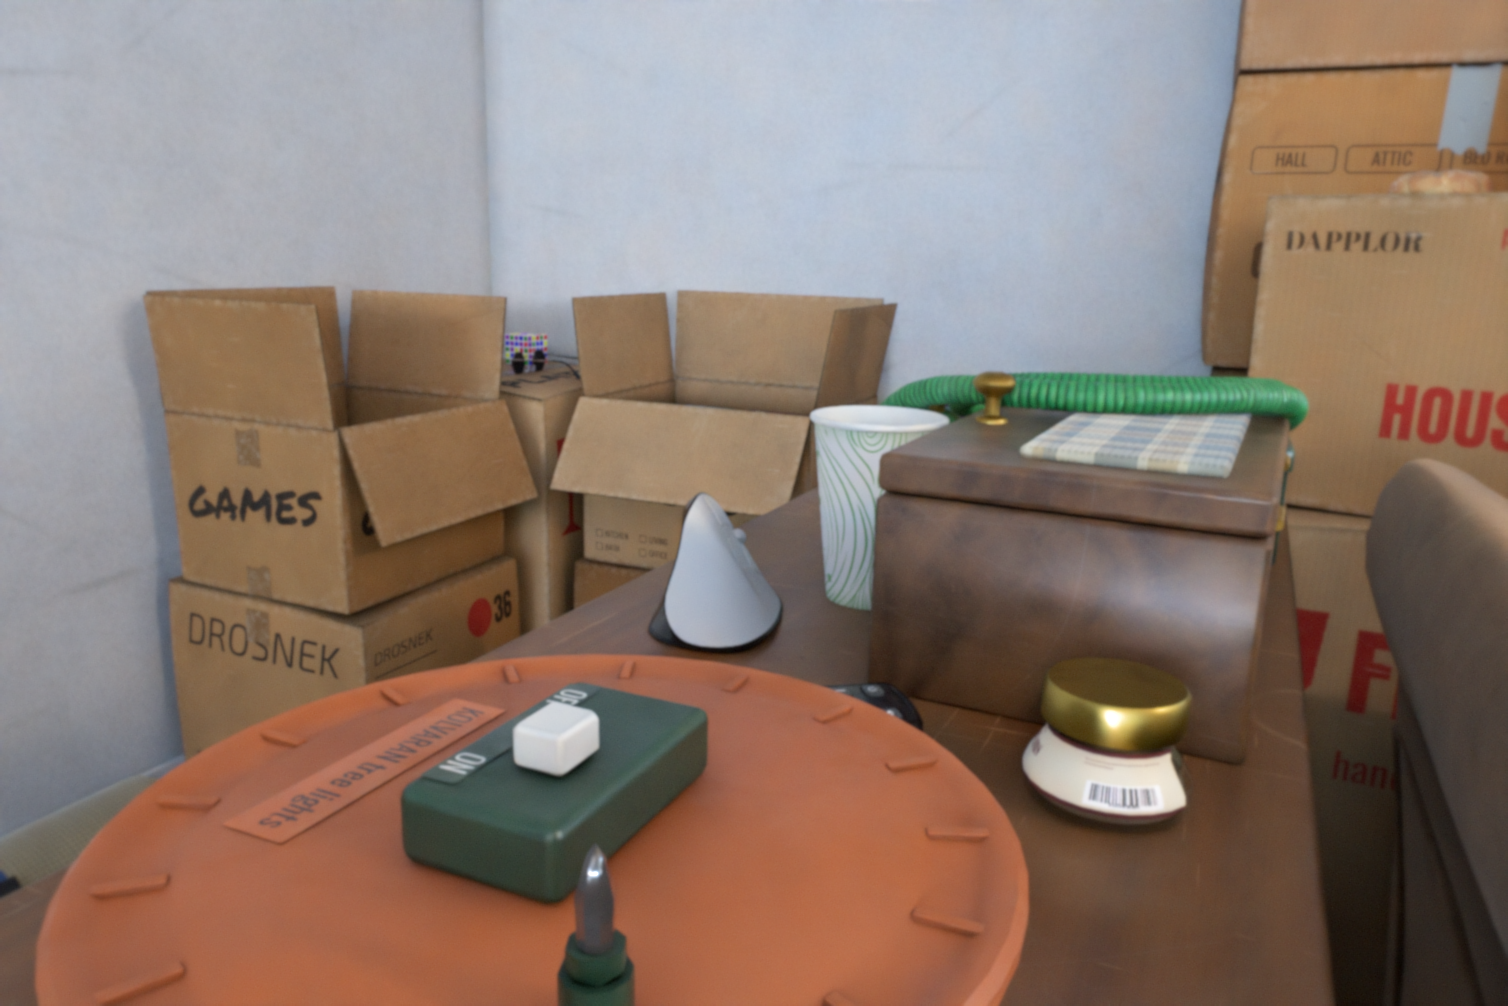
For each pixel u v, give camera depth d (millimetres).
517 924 186
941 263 2060
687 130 2222
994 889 200
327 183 2031
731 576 574
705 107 2196
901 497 490
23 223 1543
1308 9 1332
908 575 494
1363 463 1075
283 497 1615
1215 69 1807
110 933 183
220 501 1674
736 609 565
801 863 207
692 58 2187
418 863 203
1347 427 1079
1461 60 1285
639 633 582
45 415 1603
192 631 1758
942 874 207
